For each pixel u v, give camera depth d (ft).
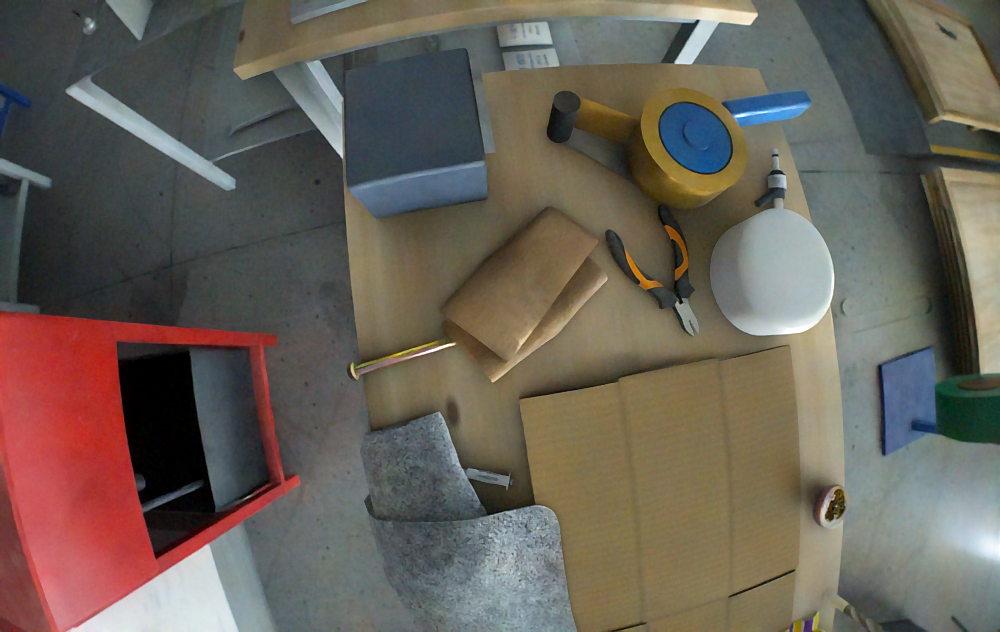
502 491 1.078
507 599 0.977
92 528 1.331
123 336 1.868
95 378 1.599
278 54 1.200
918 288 3.955
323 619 3.639
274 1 1.220
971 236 3.597
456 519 1.012
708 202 1.146
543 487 1.056
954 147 3.906
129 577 1.452
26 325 1.179
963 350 3.637
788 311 0.935
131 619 1.870
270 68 1.258
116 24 1.713
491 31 3.309
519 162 1.153
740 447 1.062
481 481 1.081
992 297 3.524
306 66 1.498
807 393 1.098
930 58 3.632
